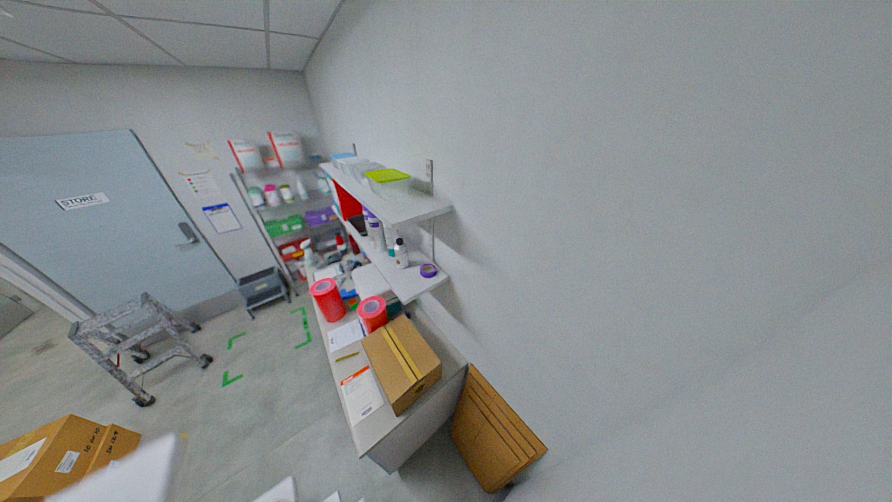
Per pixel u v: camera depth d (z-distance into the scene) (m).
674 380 0.324
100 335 1.368
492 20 0.376
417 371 0.821
